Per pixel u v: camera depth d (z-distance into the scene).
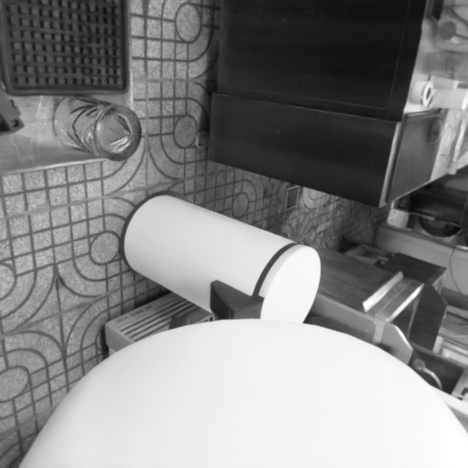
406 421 0.055
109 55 0.402
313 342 0.068
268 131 1.546
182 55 1.627
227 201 2.116
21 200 1.323
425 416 0.059
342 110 1.377
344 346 0.070
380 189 1.337
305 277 1.422
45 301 1.497
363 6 1.254
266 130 1.550
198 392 0.056
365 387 0.059
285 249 1.352
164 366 0.063
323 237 3.114
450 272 3.630
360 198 1.387
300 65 1.429
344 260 2.717
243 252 1.376
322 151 1.430
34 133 0.374
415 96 1.254
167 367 0.063
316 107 1.432
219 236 1.452
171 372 0.061
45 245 1.432
